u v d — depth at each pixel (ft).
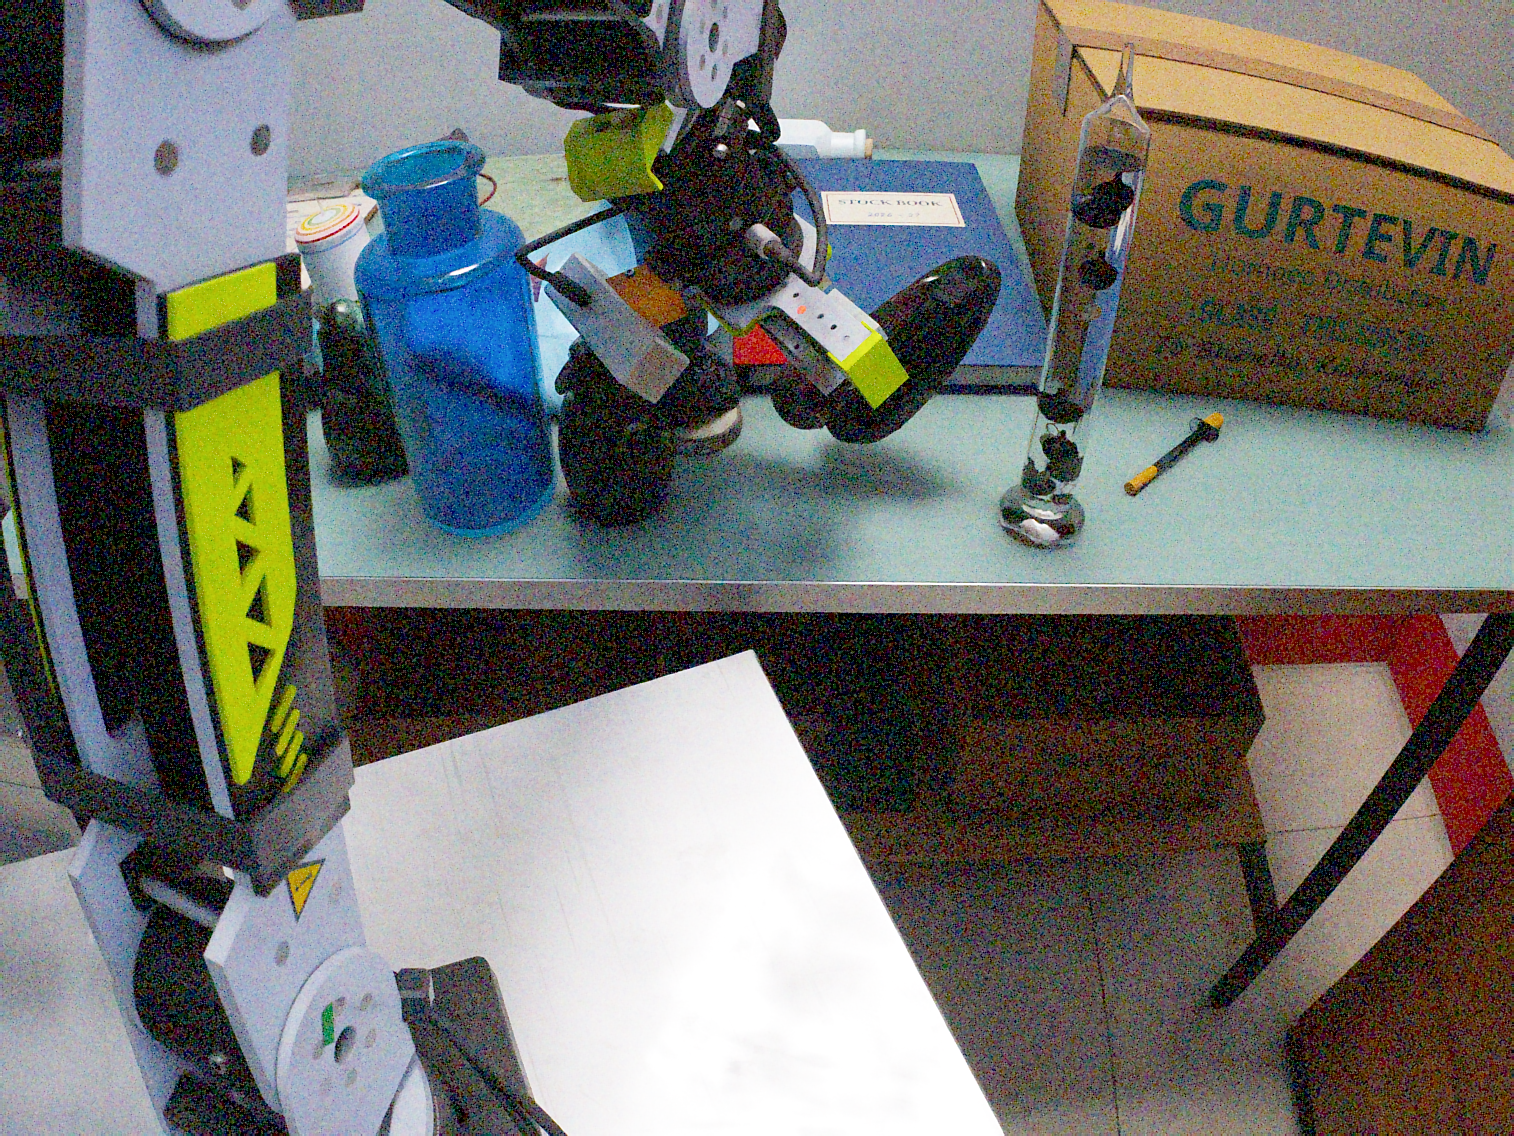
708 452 2.063
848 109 3.048
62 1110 1.074
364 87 2.939
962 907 4.114
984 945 3.992
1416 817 4.291
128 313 0.623
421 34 2.822
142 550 0.712
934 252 2.488
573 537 1.901
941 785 3.772
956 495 1.982
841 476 2.018
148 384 0.503
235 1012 0.674
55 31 0.390
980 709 3.985
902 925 4.063
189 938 0.769
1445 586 1.819
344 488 2.003
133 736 0.742
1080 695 4.026
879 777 3.787
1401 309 1.986
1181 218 1.917
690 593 1.845
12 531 1.934
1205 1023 3.693
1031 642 4.217
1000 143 3.112
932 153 3.111
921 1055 1.234
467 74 2.937
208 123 0.481
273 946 0.711
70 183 0.406
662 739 1.577
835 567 1.849
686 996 1.293
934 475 2.021
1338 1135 2.904
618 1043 1.245
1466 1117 2.166
